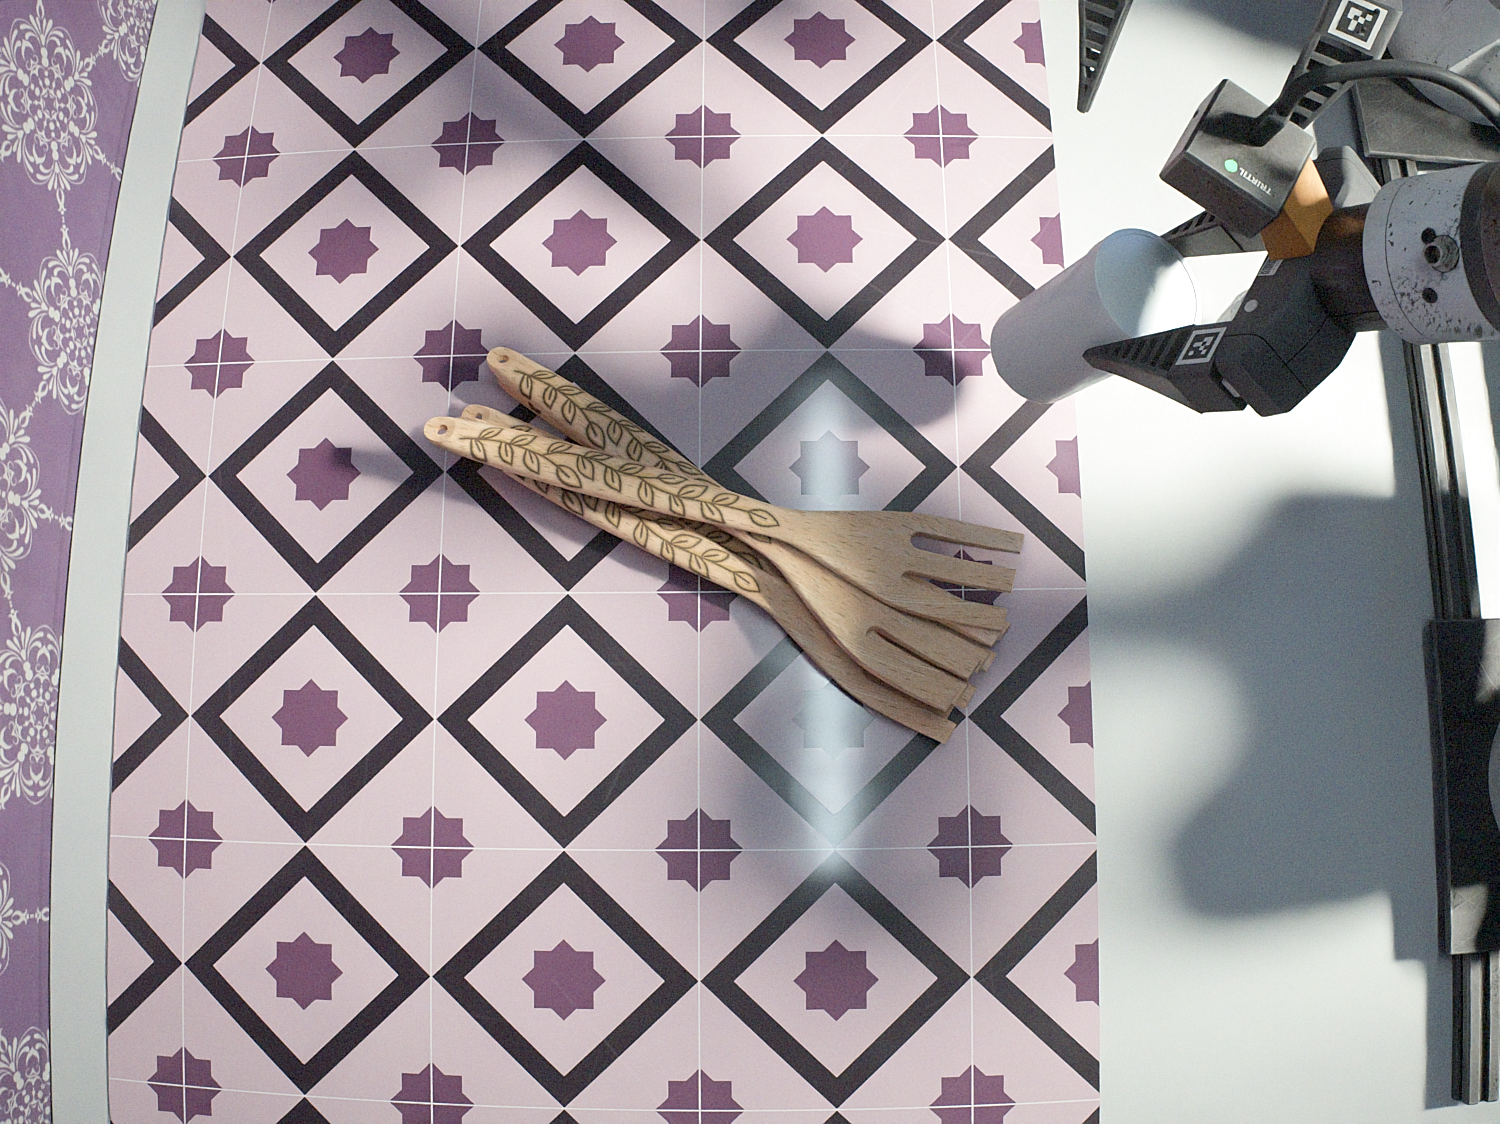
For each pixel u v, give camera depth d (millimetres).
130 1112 620
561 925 642
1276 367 464
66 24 650
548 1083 626
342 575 679
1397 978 633
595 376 701
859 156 727
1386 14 454
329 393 700
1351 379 701
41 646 652
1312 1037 628
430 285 713
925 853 648
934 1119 621
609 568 679
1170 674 668
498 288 712
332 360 704
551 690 666
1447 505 665
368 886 646
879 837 650
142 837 651
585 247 716
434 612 675
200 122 737
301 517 686
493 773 658
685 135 730
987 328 705
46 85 637
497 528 684
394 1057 628
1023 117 732
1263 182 436
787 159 727
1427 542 679
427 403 698
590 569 679
